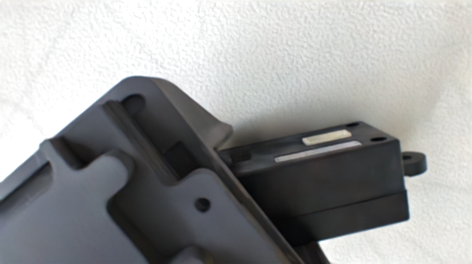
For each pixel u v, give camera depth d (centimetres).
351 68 16.8
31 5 15.6
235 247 7.2
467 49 17.0
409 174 14.9
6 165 16.7
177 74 16.5
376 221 14.1
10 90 16.2
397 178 13.9
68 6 15.7
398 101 17.2
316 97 17.0
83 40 16.0
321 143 15.0
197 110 10.7
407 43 16.8
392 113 17.3
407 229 18.3
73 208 6.6
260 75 16.7
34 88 16.2
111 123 7.0
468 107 17.4
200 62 16.4
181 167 8.4
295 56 16.6
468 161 17.9
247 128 17.0
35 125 16.5
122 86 8.1
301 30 16.4
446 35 16.8
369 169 13.7
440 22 16.7
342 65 16.8
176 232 7.2
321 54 16.7
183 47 16.3
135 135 7.4
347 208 13.9
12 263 6.7
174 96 9.0
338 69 16.8
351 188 13.8
